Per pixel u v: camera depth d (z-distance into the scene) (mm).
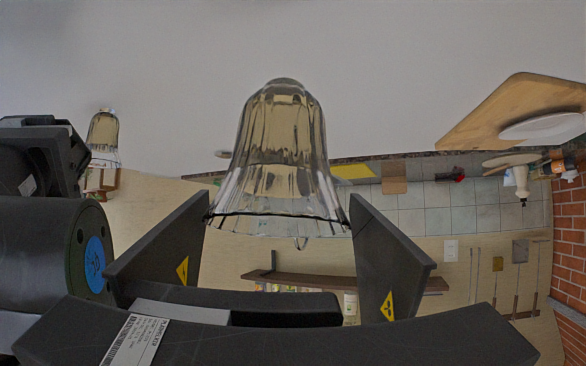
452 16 143
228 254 1660
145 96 278
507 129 301
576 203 650
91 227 83
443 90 267
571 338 577
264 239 1556
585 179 581
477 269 1025
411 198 1214
